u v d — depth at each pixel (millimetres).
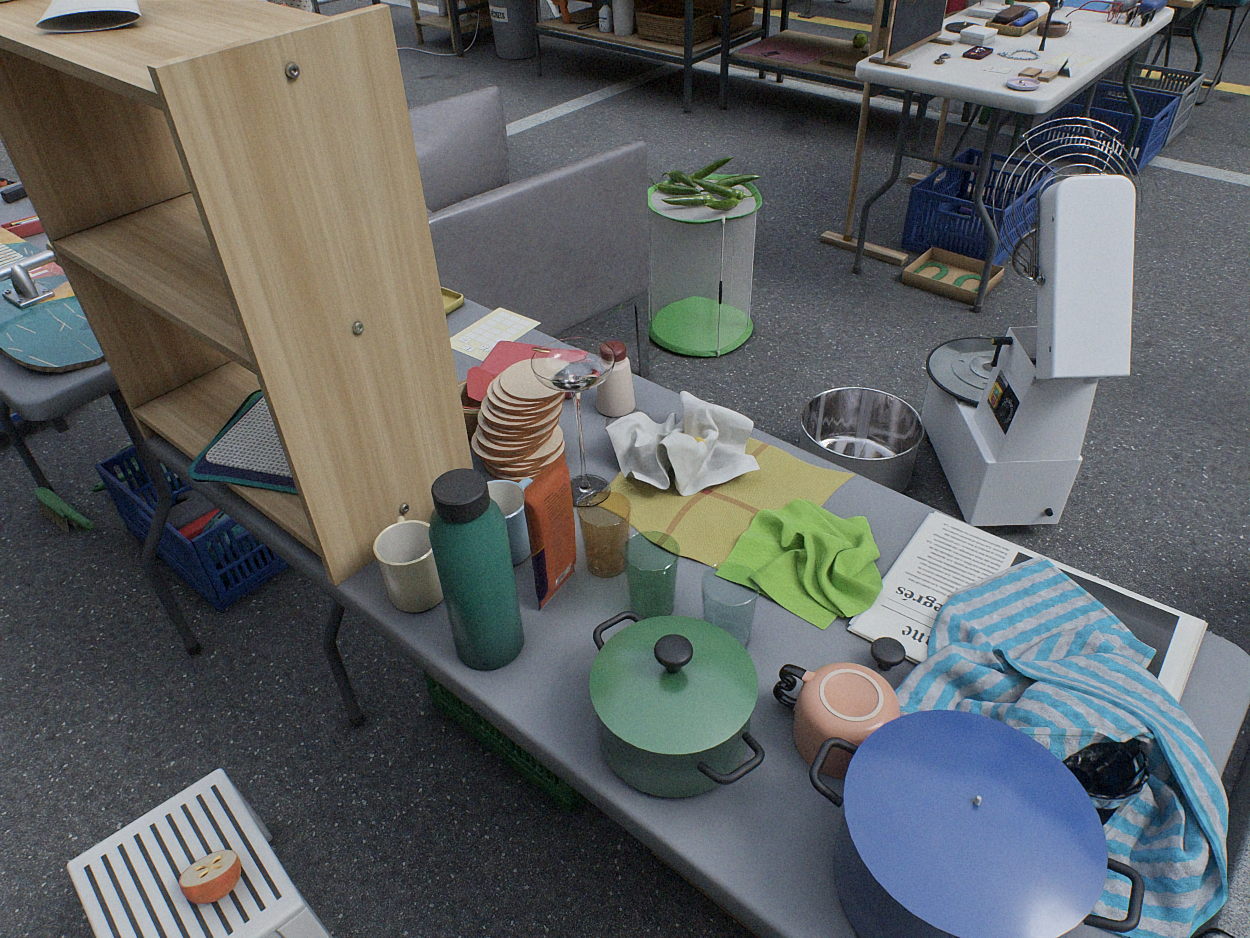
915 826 727
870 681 914
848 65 4168
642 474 1247
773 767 923
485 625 976
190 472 1227
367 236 960
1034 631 1030
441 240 2036
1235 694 973
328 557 1105
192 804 1461
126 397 1333
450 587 945
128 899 1346
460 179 2614
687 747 837
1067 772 774
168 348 1350
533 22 5333
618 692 877
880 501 1225
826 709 891
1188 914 785
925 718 817
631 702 866
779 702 983
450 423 1176
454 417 1177
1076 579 1094
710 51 4534
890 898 711
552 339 1569
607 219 2341
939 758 772
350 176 915
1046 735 824
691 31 4348
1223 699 969
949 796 742
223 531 2015
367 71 882
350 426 1048
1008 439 1992
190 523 2256
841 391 2409
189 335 1367
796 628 1061
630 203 2374
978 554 1131
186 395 1372
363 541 1140
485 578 933
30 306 1582
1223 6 4181
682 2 4712
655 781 876
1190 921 786
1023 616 1047
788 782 910
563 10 4923
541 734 962
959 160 3476
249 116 811
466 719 1795
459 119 2604
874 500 1227
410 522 1093
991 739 791
